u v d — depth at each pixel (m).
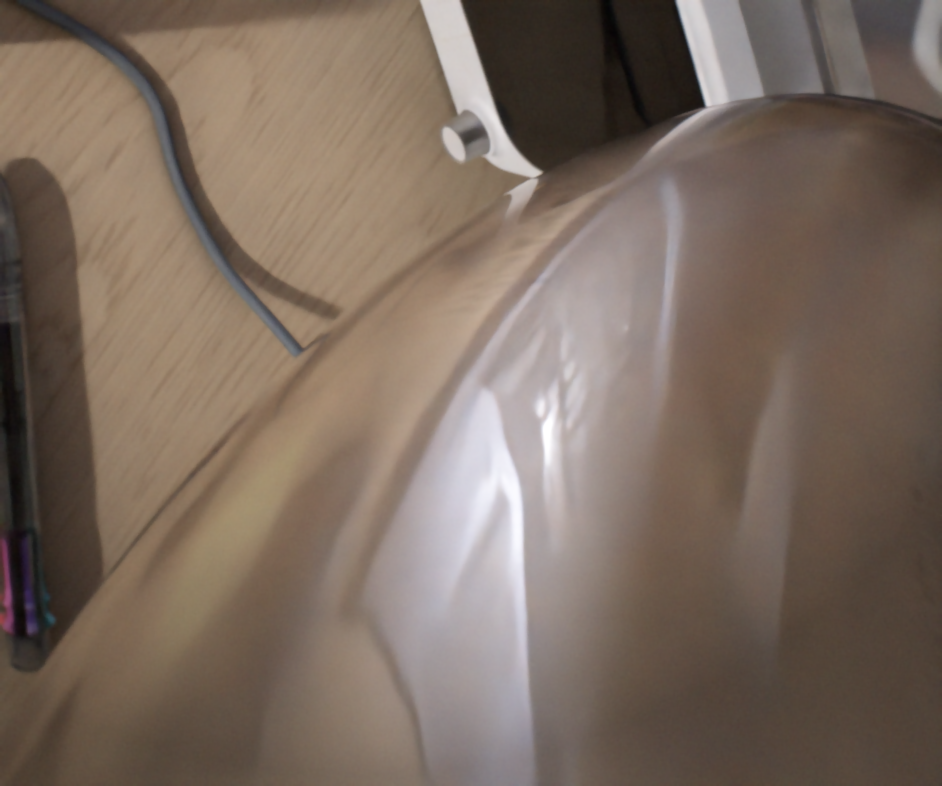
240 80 0.564
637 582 0.107
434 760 0.089
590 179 0.177
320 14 0.570
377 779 0.088
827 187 0.177
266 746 0.093
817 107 0.205
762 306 0.148
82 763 0.098
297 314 0.581
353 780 0.088
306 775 0.089
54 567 0.565
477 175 0.596
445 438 0.124
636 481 0.118
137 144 0.555
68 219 0.551
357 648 0.100
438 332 0.143
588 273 0.150
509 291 0.149
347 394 0.137
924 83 0.554
